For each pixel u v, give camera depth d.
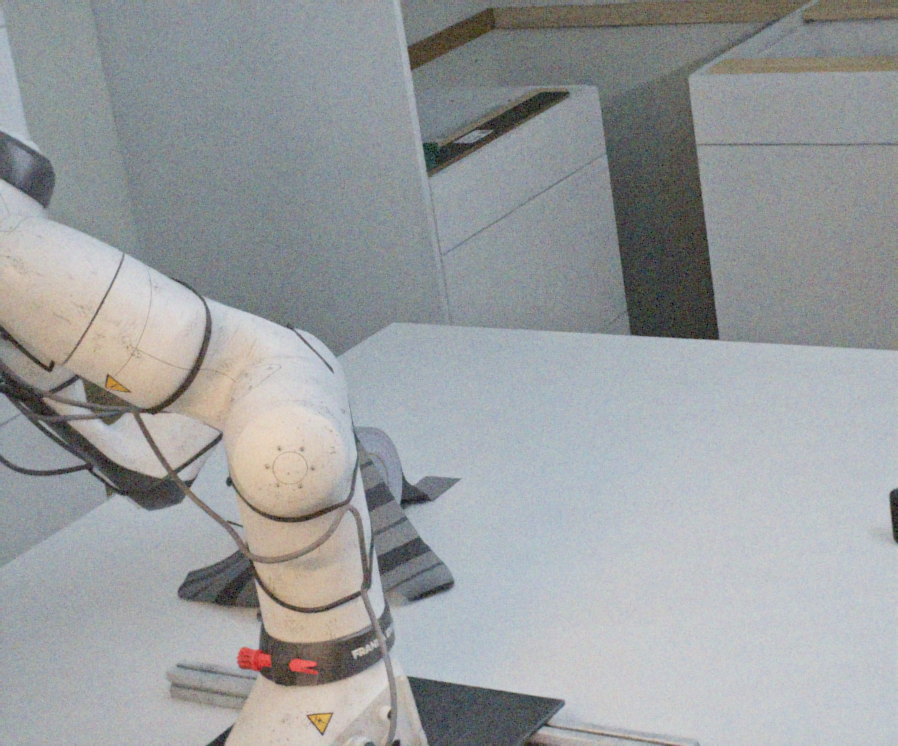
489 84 5.370
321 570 2.092
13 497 3.174
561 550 2.660
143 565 2.800
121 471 2.383
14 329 2.024
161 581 2.747
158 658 2.554
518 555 2.665
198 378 2.081
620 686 2.334
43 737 2.419
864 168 4.322
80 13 4.191
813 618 2.409
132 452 2.386
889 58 4.331
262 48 4.056
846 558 2.530
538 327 4.337
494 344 3.358
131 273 2.030
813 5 4.856
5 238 2.003
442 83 5.203
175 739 2.371
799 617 2.416
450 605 2.568
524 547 2.683
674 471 2.825
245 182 4.179
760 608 2.449
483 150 4.151
